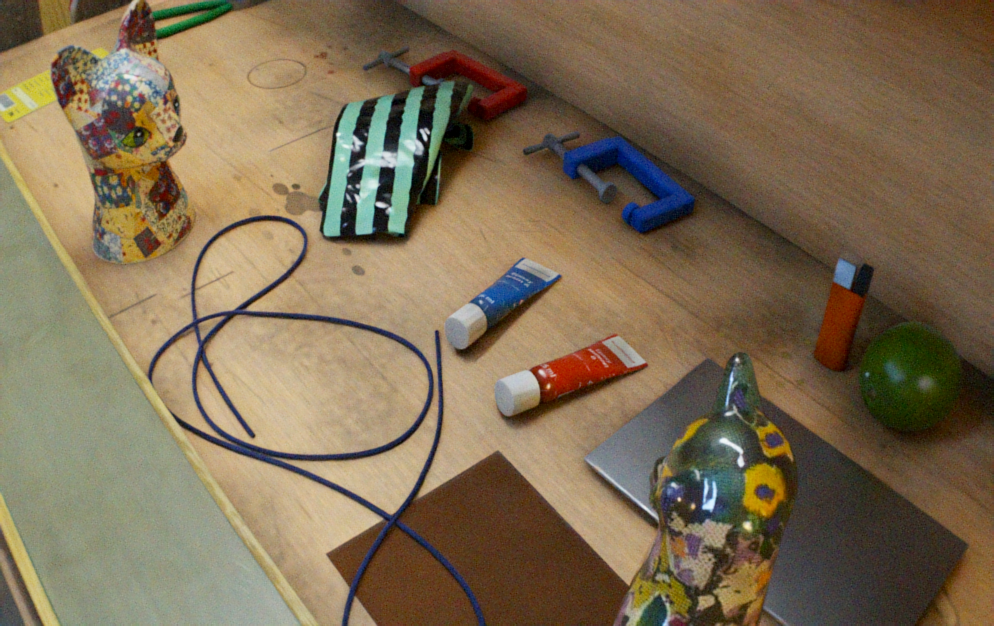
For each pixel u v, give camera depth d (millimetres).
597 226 730
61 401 557
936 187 596
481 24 930
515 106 865
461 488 543
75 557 474
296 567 501
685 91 750
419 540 513
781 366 619
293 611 460
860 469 543
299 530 519
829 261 695
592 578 499
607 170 788
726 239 721
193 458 531
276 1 1043
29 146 819
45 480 511
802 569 492
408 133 752
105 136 630
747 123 711
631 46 779
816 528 512
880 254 654
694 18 713
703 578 331
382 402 592
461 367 616
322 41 964
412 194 722
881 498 526
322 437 570
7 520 492
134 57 640
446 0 961
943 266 613
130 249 687
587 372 596
